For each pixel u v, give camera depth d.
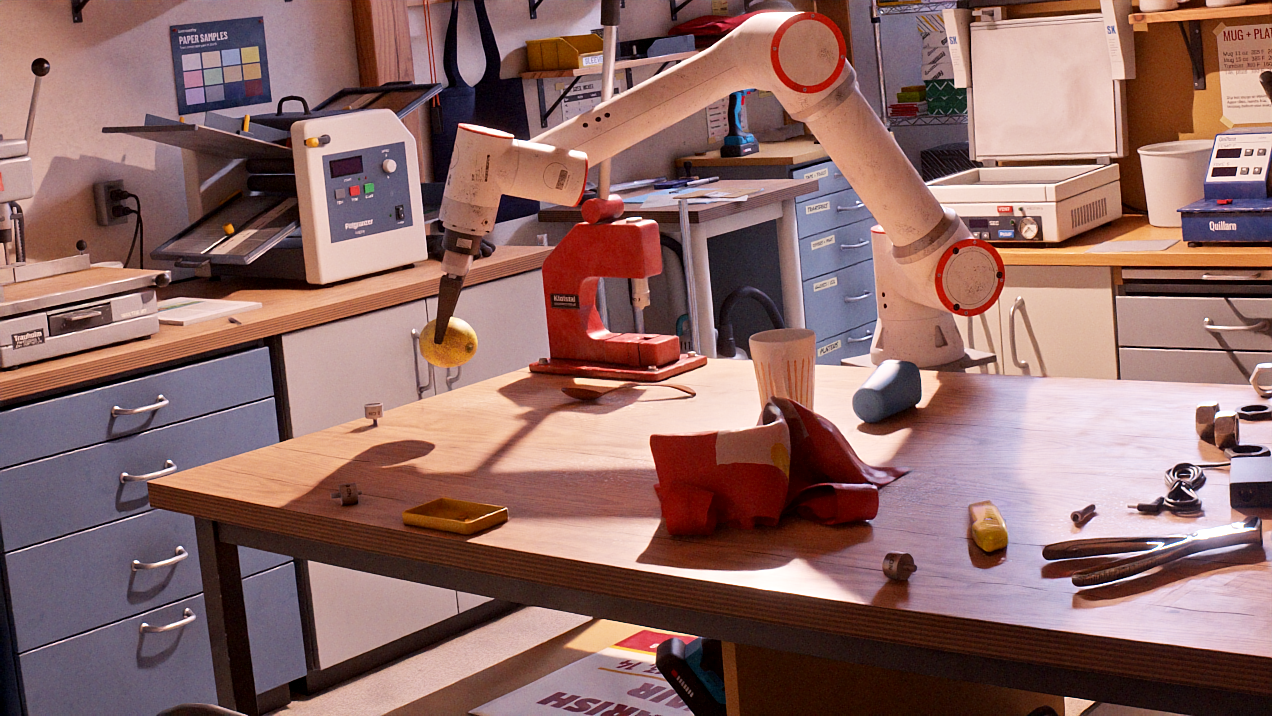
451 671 4.108
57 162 4.437
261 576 3.892
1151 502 1.904
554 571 2.025
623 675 2.751
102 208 4.482
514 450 2.523
